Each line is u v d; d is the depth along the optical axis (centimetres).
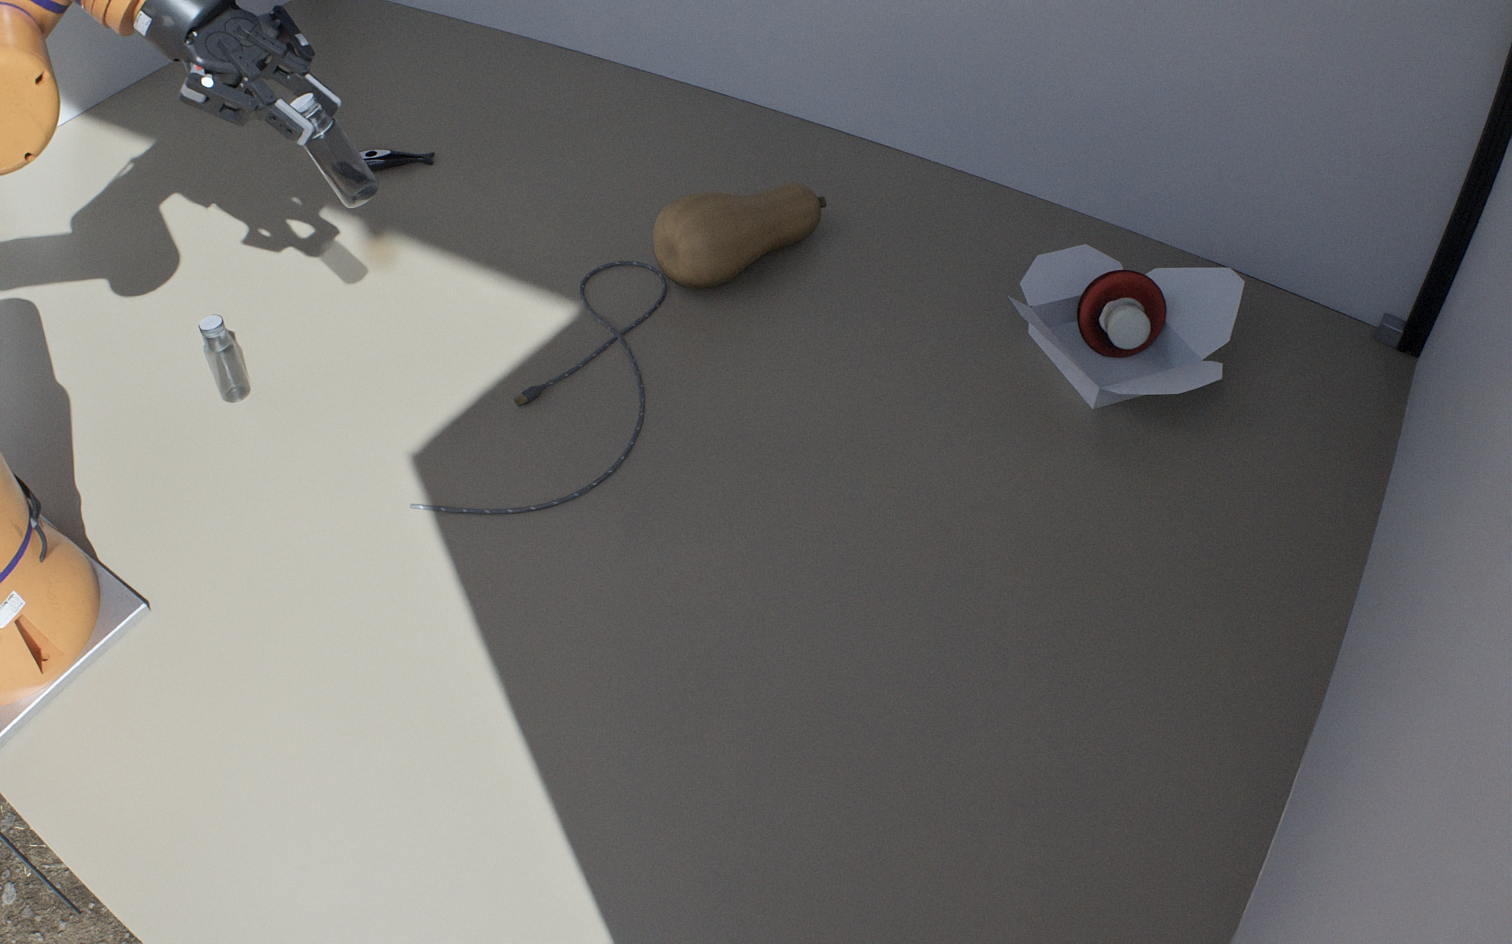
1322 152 122.0
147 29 81.7
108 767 87.9
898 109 152.2
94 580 98.7
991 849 84.9
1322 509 109.6
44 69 70.5
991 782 89.0
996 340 127.5
